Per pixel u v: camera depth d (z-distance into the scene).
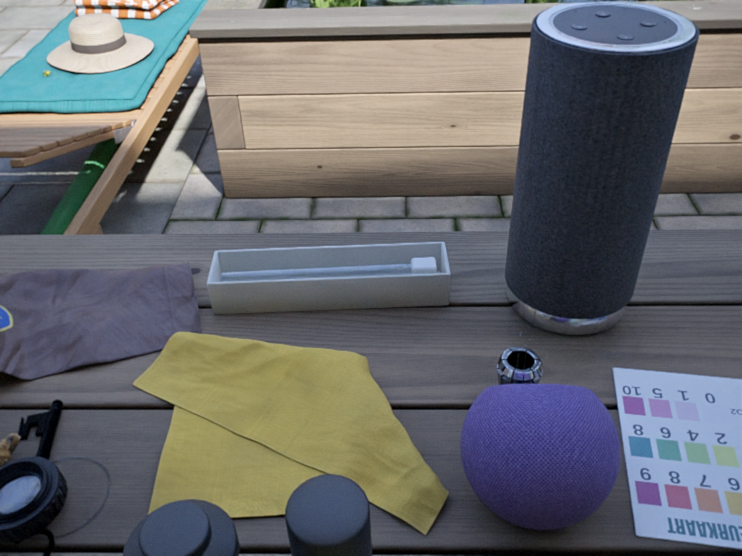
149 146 2.640
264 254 0.652
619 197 0.511
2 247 0.725
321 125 2.160
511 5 2.063
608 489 0.427
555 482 0.409
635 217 0.528
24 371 0.575
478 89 2.078
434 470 0.495
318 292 0.621
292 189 2.300
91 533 0.463
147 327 0.609
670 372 0.563
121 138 2.060
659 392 0.544
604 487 0.422
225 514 0.388
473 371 0.569
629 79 0.456
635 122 0.475
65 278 0.657
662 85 0.463
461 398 0.547
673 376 0.557
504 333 0.604
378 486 0.480
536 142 0.516
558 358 0.578
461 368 0.572
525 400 0.427
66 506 0.480
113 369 0.582
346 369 0.544
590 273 0.552
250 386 0.553
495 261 0.684
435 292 0.624
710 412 0.527
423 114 2.130
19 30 3.720
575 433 0.413
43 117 2.210
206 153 2.586
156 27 2.706
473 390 0.553
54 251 0.717
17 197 2.373
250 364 0.565
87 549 0.459
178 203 2.317
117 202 2.331
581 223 0.526
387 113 2.131
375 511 0.470
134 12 2.774
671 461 0.494
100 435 0.527
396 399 0.548
